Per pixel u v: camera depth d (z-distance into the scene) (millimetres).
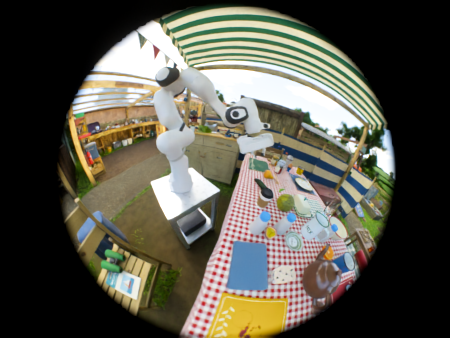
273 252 266
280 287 151
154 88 1592
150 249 627
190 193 592
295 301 95
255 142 469
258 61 792
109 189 1011
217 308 104
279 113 1425
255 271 197
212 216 817
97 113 1341
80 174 878
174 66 793
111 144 2416
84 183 782
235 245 271
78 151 475
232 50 651
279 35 264
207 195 604
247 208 450
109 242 313
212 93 381
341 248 204
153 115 4184
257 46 503
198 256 714
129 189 1180
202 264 653
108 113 1804
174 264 588
